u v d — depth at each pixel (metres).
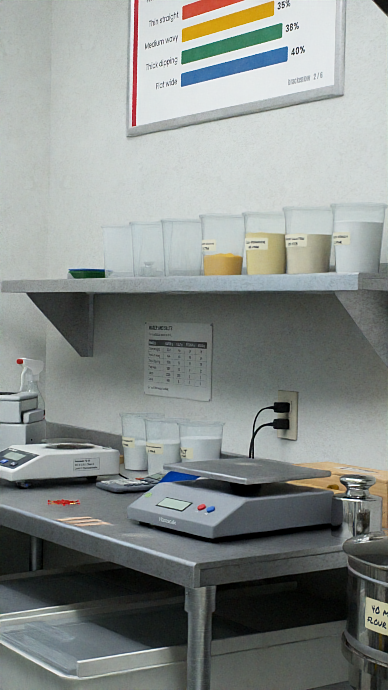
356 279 2.330
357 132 2.675
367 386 2.649
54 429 3.713
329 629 2.332
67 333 3.561
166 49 3.269
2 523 2.508
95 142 3.576
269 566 2.054
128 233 3.430
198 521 2.158
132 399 3.413
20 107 3.736
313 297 2.793
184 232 3.209
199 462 2.397
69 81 3.700
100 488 2.776
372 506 2.202
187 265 3.198
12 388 3.754
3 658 2.248
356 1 2.678
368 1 2.647
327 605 2.546
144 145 3.364
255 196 2.966
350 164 2.693
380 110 2.617
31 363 3.632
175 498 2.277
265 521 2.199
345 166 2.706
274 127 2.907
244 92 2.994
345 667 2.366
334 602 2.574
